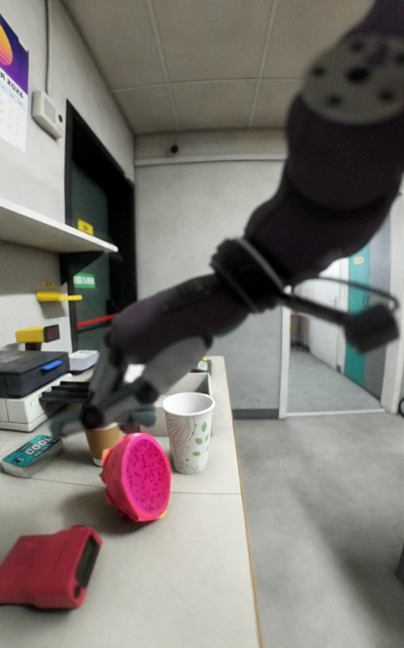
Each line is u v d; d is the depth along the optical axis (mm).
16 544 218
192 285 189
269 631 711
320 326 4217
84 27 1054
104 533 266
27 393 479
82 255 1036
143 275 2225
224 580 212
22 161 810
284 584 865
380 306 125
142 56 1257
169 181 2112
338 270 3483
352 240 159
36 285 899
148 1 955
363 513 1171
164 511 293
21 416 474
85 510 299
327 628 707
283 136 1999
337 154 106
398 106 80
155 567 226
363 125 93
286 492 1389
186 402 424
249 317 2208
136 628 171
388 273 2401
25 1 741
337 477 1471
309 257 160
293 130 117
